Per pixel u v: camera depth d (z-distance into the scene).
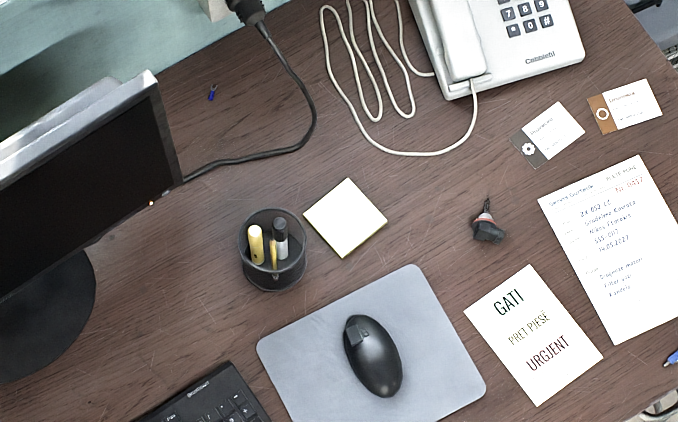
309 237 1.770
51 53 1.625
